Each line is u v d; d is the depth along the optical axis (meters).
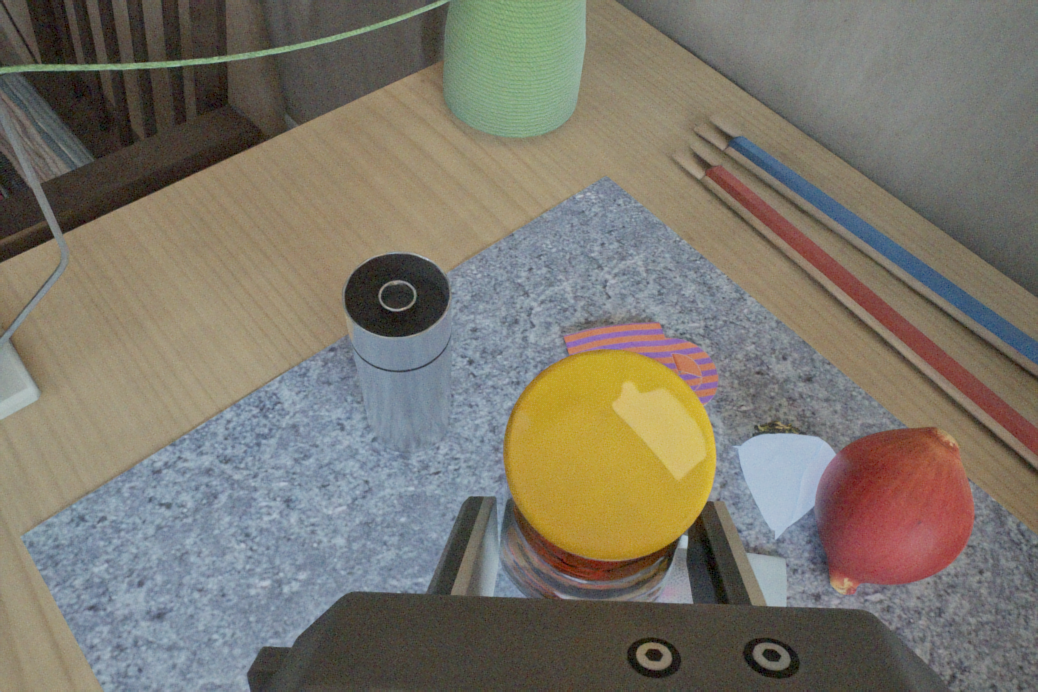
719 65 0.597
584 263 0.470
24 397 0.374
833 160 0.550
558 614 0.119
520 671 0.107
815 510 0.365
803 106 0.558
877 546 0.330
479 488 0.380
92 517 0.353
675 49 0.608
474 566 0.153
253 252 0.451
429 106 0.540
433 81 0.556
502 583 0.355
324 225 0.468
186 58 1.256
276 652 0.129
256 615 0.336
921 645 0.357
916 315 0.474
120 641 0.324
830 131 0.551
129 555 0.345
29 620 0.326
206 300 0.428
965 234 0.513
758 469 0.389
